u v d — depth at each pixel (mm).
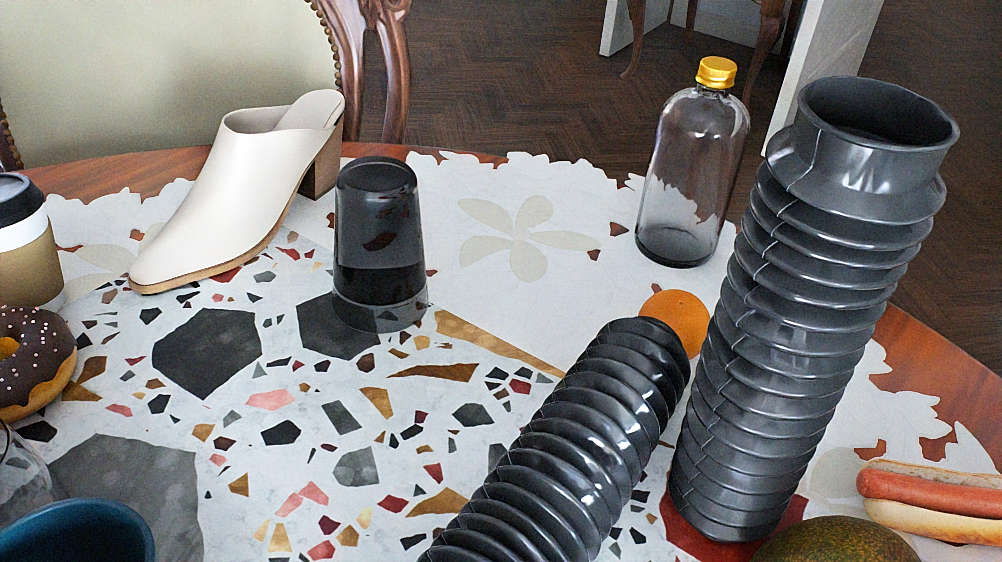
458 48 3045
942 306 1986
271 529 487
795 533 449
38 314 564
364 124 2522
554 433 476
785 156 353
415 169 831
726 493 462
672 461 502
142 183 778
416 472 528
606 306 677
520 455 459
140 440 533
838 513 526
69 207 737
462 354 619
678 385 541
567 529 420
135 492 501
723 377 423
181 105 888
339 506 503
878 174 326
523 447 476
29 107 889
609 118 2670
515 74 2895
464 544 408
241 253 683
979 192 2447
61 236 702
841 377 406
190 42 863
